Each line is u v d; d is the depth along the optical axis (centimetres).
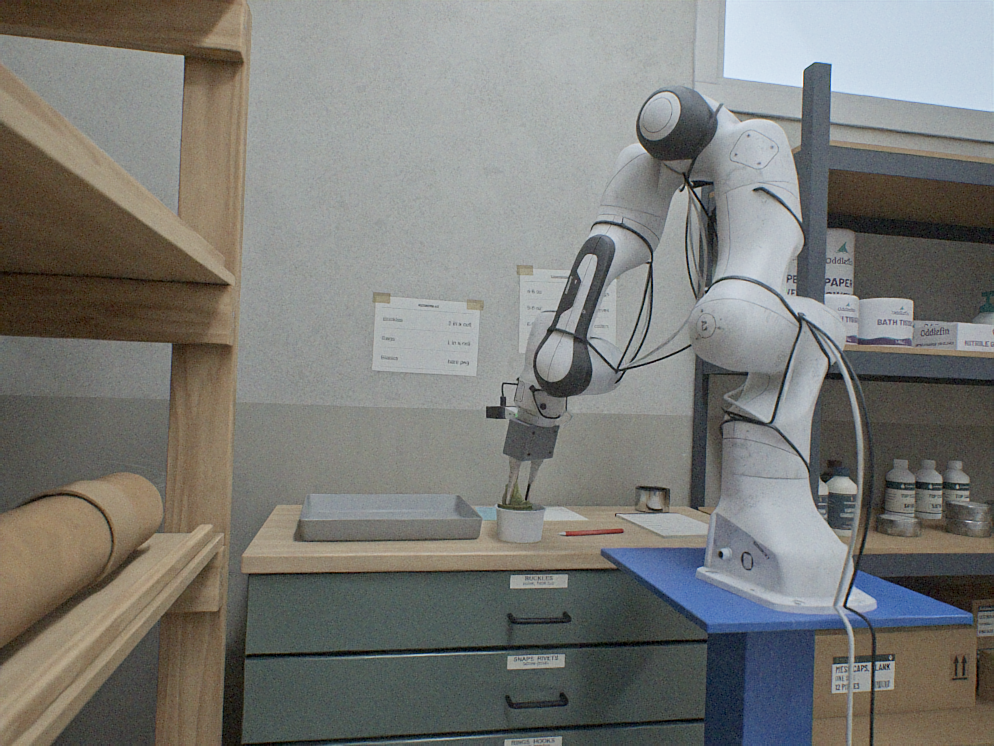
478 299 161.3
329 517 136.9
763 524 86.3
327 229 155.0
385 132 157.6
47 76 144.7
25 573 55.6
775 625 75.8
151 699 147.7
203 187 104.2
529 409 119.4
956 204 163.7
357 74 156.5
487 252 161.8
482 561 114.3
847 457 178.9
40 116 43.7
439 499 147.3
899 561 130.7
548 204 164.6
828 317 93.5
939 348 146.2
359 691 111.7
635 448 168.2
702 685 122.7
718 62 172.9
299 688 110.0
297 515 139.7
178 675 103.1
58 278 96.9
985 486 186.6
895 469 164.3
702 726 122.7
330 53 155.4
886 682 144.6
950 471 166.6
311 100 154.6
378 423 156.9
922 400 183.2
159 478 148.2
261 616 109.0
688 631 122.3
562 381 105.9
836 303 135.7
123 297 98.4
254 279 152.1
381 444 157.0
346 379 155.6
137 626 64.8
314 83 154.7
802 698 89.7
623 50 168.3
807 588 80.9
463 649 116.8
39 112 43.5
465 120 161.0
